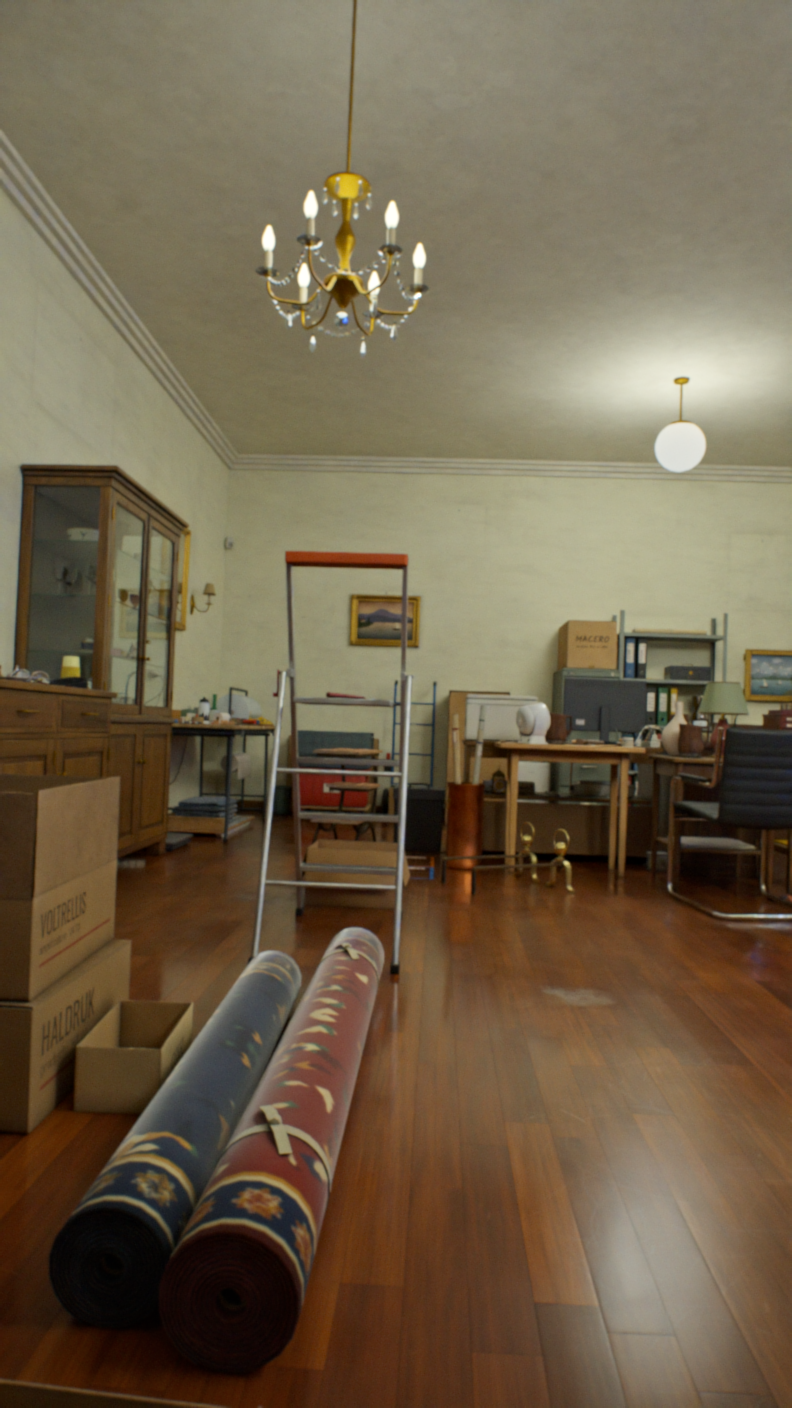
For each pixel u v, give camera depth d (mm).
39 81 3298
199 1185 1277
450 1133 1698
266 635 7943
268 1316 1053
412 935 3324
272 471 7983
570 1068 2051
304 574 7944
